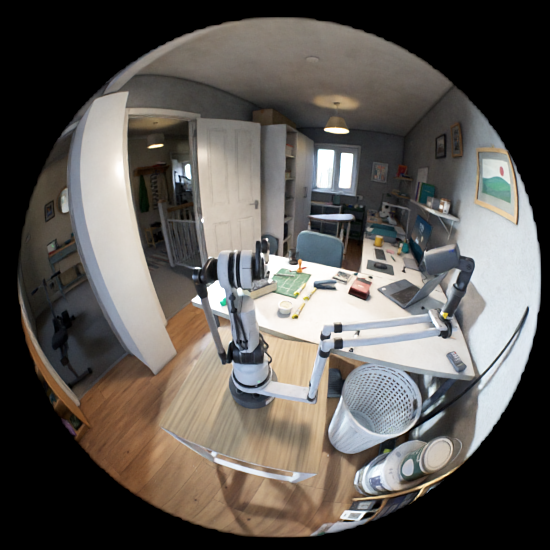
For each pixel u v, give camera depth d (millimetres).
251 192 2236
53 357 1049
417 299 985
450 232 1158
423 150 1809
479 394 444
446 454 317
